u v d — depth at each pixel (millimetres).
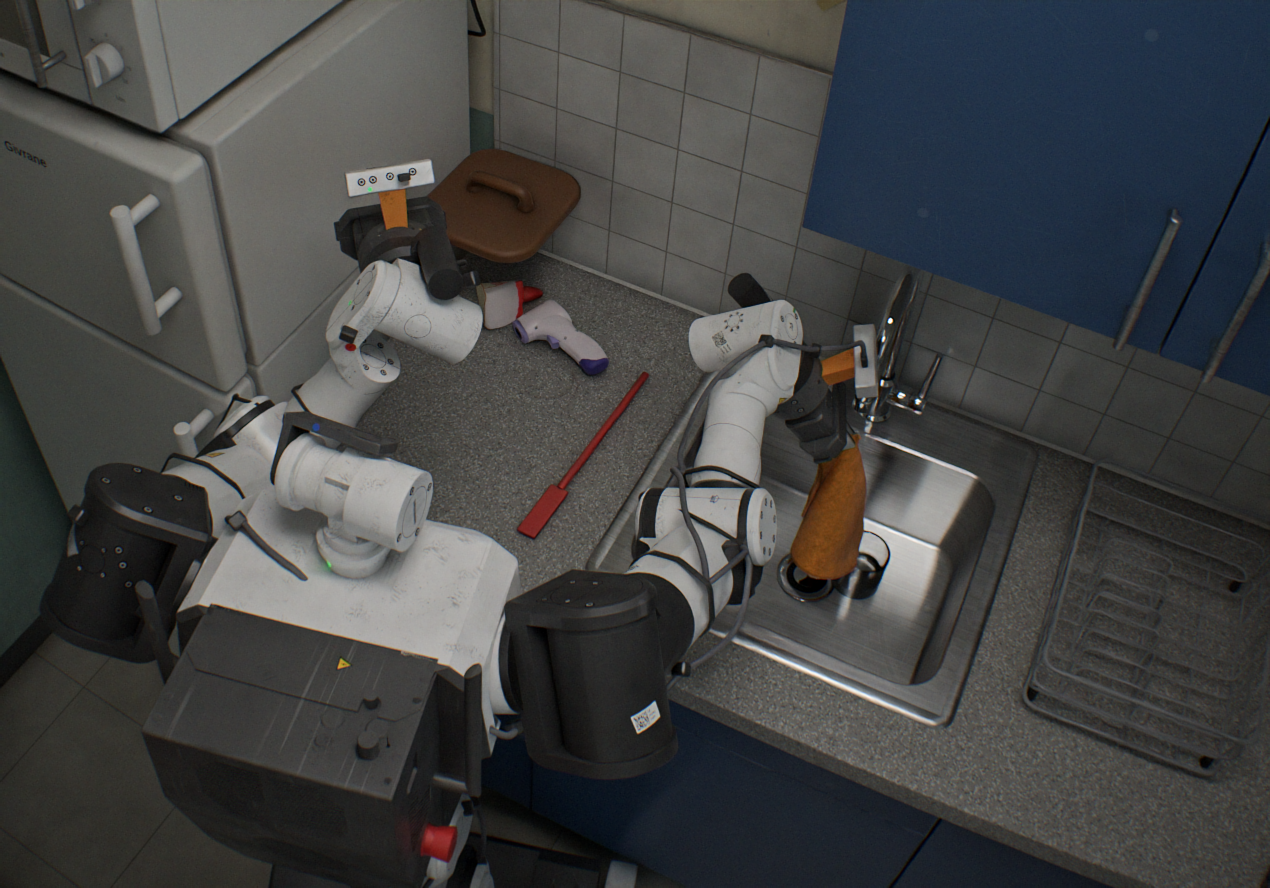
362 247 1250
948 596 1674
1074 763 1331
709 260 1830
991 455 1699
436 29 1672
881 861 1532
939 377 1745
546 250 1991
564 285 1941
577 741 918
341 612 921
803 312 1800
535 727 940
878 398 1713
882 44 1111
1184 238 1069
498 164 1831
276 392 1606
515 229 1718
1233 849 1236
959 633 1470
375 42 1539
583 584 971
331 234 1603
